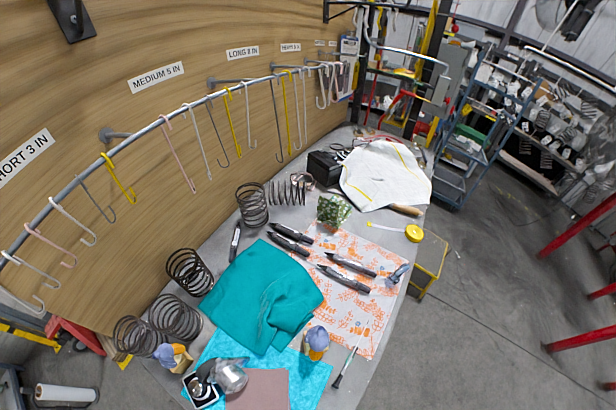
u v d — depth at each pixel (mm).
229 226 577
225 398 349
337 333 415
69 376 1055
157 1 122
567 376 832
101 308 323
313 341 311
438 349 1175
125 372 1133
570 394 746
